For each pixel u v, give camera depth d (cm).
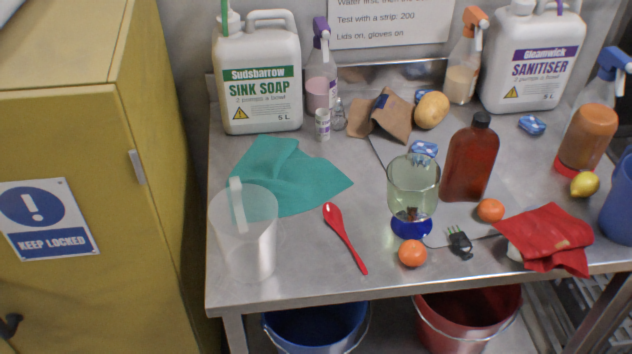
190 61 128.1
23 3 92.2
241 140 125.1
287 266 100.3
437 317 139.2
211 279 98.2
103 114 78.0
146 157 91.0
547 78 125.6
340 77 135.1
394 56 134.7
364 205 111.1
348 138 125.8
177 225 114.5
